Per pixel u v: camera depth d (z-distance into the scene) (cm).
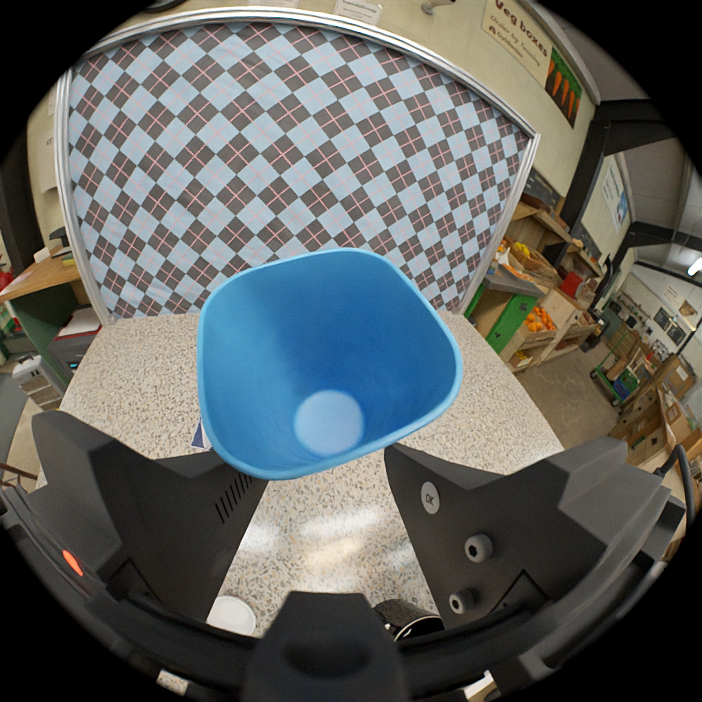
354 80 27.6
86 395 29.6
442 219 58.4
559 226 109.5
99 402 30.2
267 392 9.8
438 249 65.9
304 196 45.9
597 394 193.3
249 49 17.1
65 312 62.6
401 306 7.2
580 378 211.5
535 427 49.5
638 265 317.7
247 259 52.8
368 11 26.9
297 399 13.4
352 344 11.0
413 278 71.9
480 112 34.5
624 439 96.8
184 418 35.6
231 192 40.0
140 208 33.2
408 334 7.2
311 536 26.6
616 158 84.0
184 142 27.9
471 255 70.6
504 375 64.4
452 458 40.6
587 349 282.1
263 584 19.1
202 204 39.3
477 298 93.5
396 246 61.9
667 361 104.7
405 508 6.3
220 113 26.4
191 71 16.5
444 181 49.7
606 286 244.1
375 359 10.2
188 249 45.2
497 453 42.4
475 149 43.1
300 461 7.2
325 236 54.7
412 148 41.9
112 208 29.3
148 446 29.1
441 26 31.6
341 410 14.0
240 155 34.7
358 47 21.2
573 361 242.0
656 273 254.8
